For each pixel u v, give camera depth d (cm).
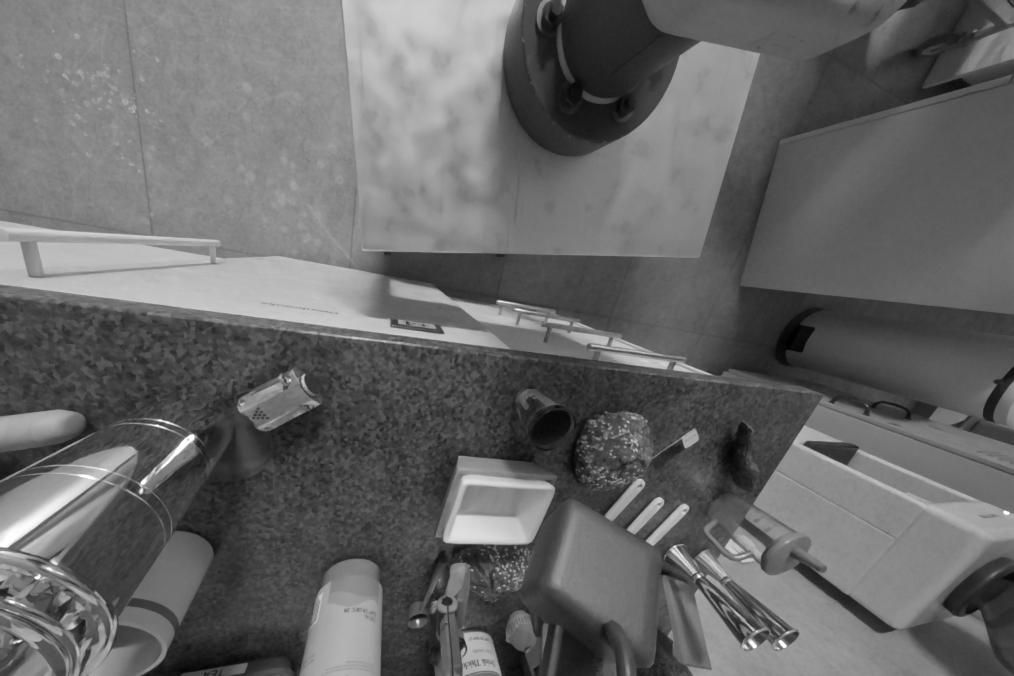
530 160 32.6
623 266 129.7
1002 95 79.6
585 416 35.5
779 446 46.6
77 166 82.2
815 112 123.9
